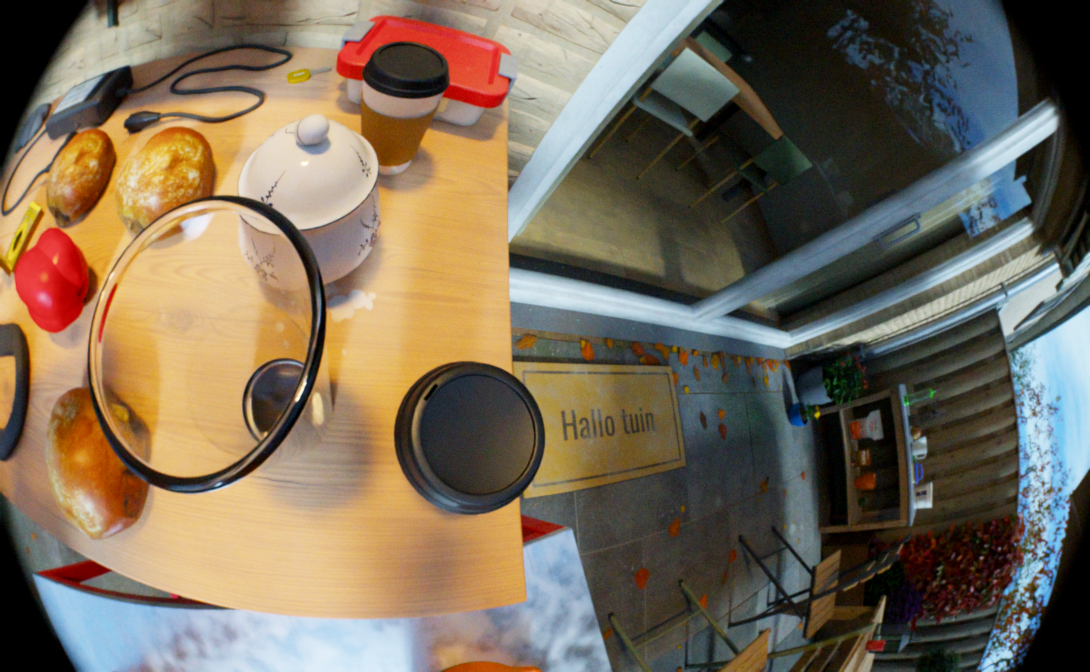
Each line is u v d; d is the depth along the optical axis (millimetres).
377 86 175
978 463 1070
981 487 987
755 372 1973
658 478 1376
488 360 262
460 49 288
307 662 205
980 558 727
